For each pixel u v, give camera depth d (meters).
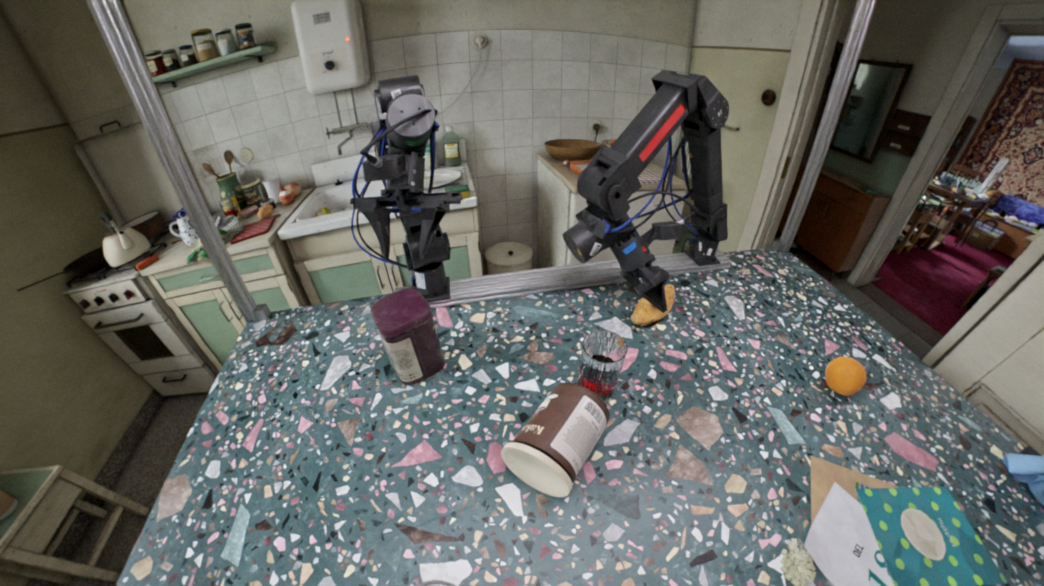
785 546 0.276
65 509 0.599
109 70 0.831
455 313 0.631
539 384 0.500
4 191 0.648
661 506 0.341
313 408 0.452
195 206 0.436
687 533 0.310
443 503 0.354
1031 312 0.388
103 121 0.926
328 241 1.188
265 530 0.298
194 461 0.352
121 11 0.251
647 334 0.578
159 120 0.342
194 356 1.216
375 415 0.451
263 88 1.124
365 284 1.333
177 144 0.384
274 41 1.020
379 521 0.329
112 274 0.933
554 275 0.695
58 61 0.728
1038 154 2.710
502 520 0.339
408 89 0.412
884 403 0.404
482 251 1.970
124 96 0.911
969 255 2.756
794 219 0.759
